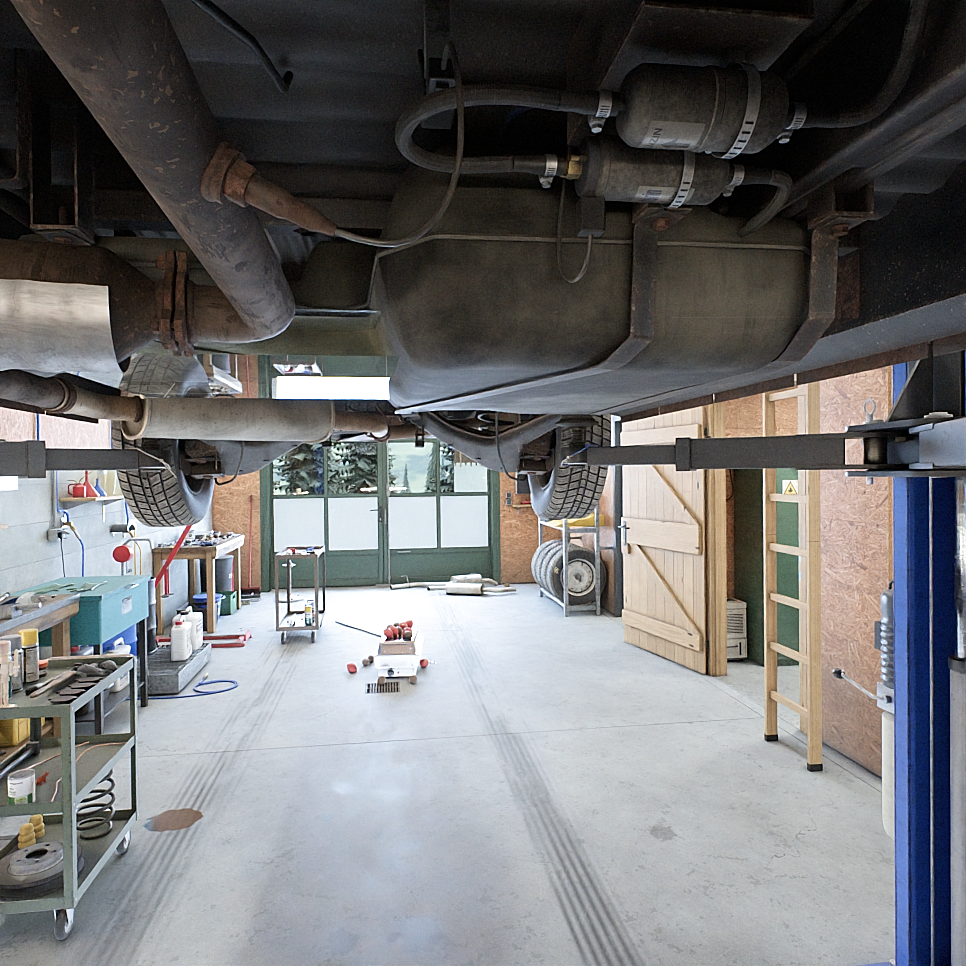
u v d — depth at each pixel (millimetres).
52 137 770
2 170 625
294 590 9079
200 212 420
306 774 3498
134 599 4332
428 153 557
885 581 3315
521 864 2673
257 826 2985
